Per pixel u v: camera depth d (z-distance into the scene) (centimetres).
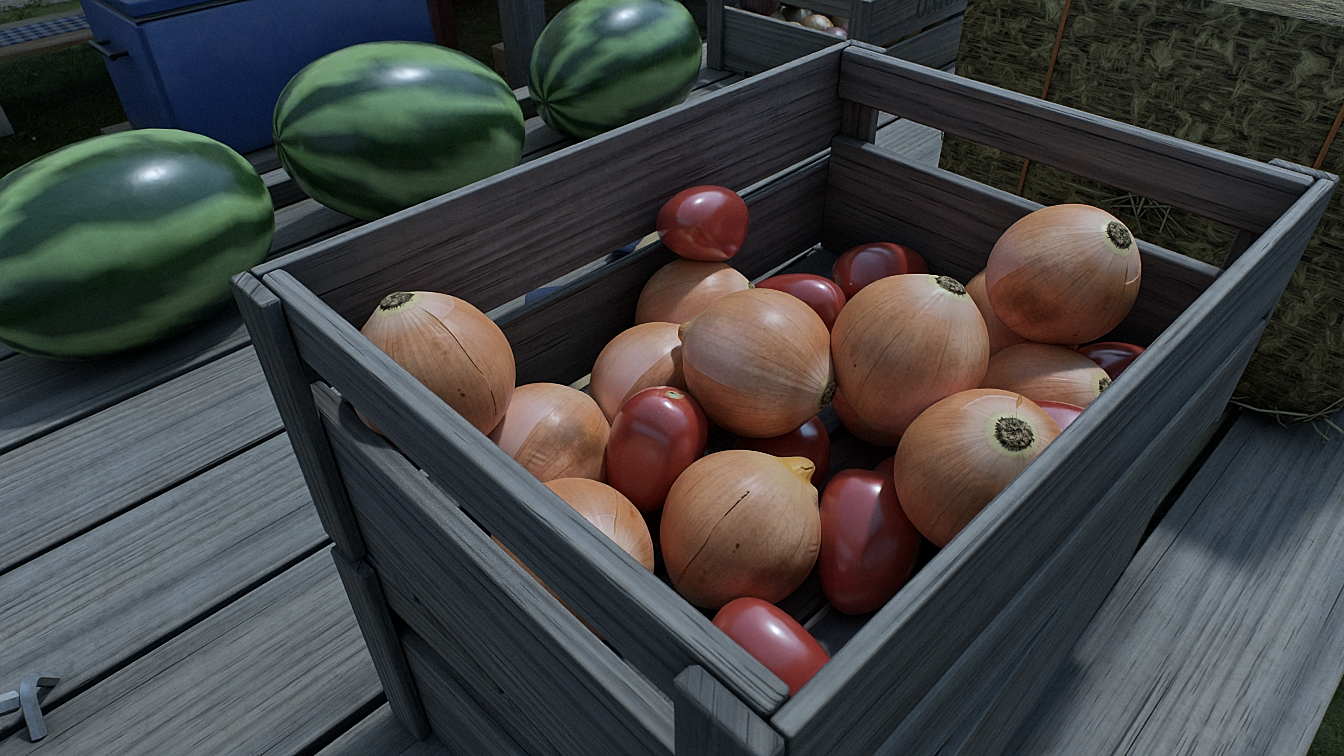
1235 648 63.5
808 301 58.7
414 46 103.9
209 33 205.3
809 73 61.5
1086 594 53.1
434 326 40.2
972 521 28.0
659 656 25.9
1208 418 52.8
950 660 31.7
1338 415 83.1
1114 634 64.5
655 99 124.7
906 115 61.2
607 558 26.9
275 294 38.9
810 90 62.5
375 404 35.3
